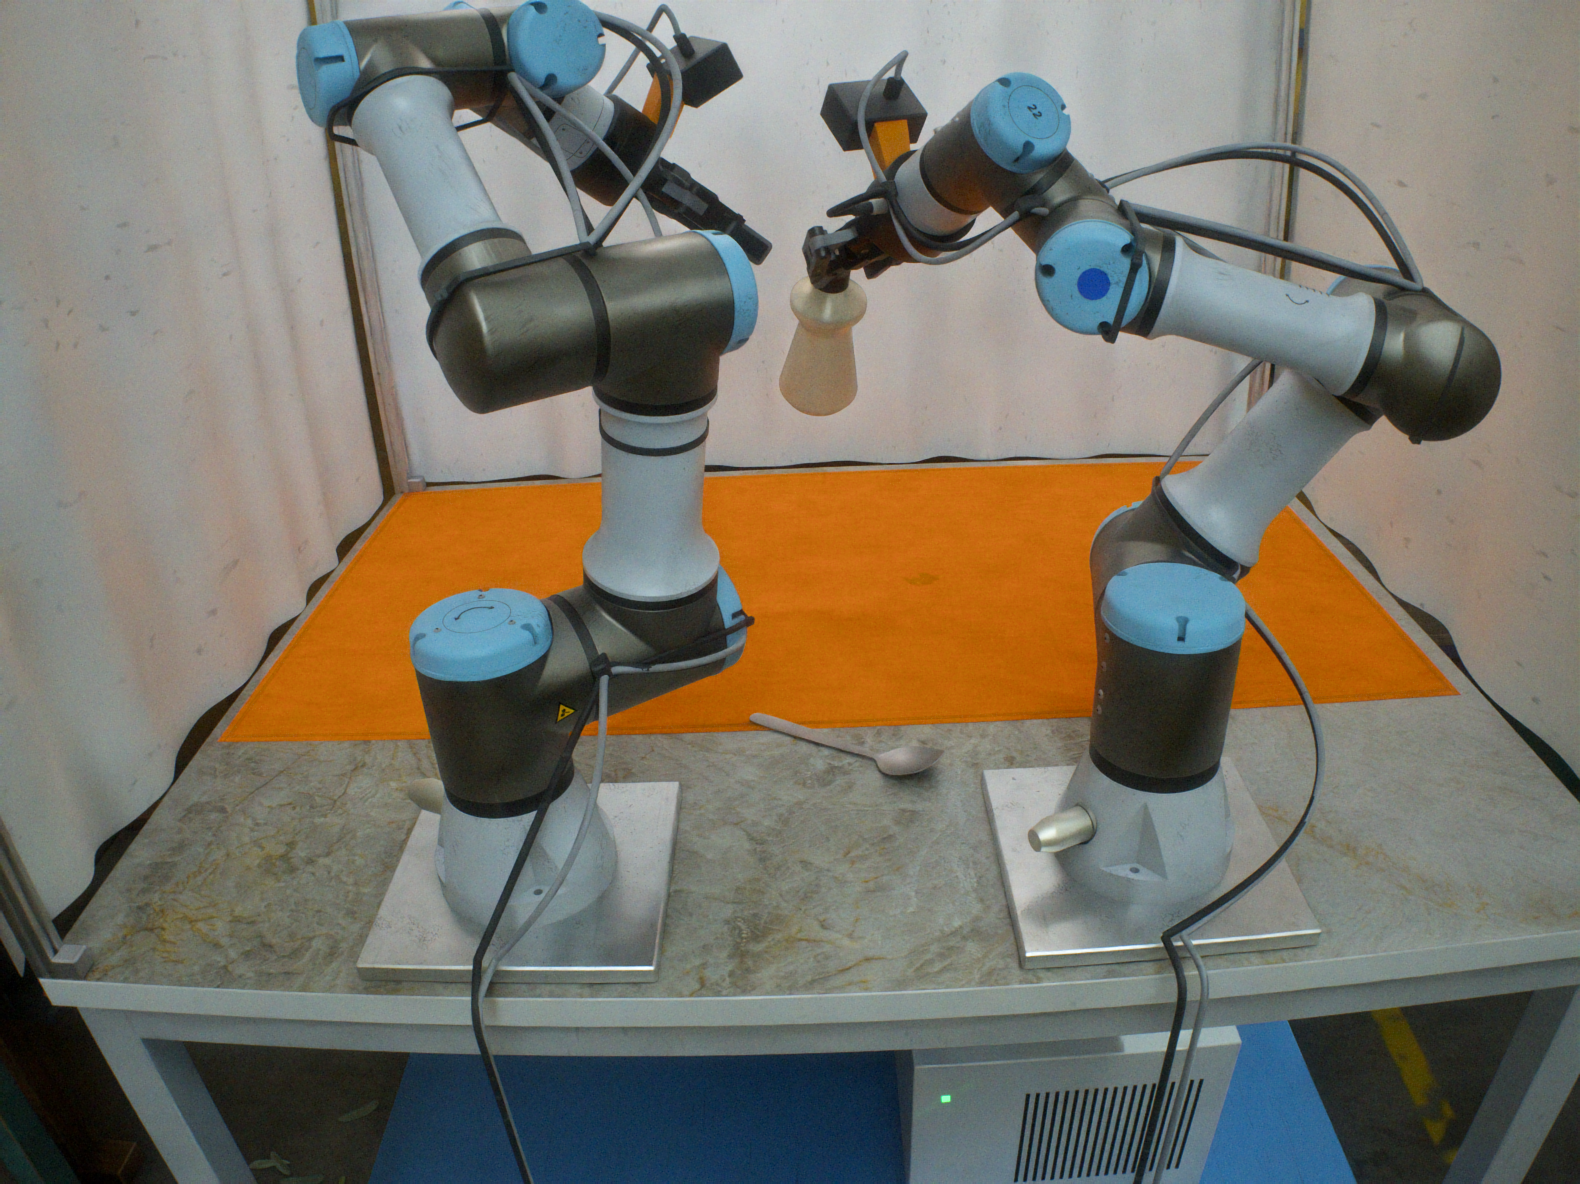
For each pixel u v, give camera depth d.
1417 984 0.724
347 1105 1.597
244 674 1.076
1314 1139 1.218
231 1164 0.863
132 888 0.803
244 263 1.109
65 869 0.781
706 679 1.048
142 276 0.903
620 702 0.747
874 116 0.812
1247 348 0.627
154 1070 0.772
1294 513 1.324
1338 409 0.702
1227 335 0.623
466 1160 1.259
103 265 0.858
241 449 1.099
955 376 1.481
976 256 1.395
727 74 0.809
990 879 0.791
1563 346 0.817
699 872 0.813
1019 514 1.350
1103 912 0.733
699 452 0.688
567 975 0.713
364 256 1.359
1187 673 0.672
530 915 0.696
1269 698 0.972
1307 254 0.666
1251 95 1.294
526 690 0.694
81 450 0.826
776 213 1.372
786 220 1.379
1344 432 0.717
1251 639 1.065
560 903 0.745
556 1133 1.296
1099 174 1.339
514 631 0.686
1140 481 1.429
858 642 1.096
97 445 0.860
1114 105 1.305
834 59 1.292
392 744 0.973
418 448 1.521
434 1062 1.395
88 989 0.718
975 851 0.819
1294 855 0.789
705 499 1.432
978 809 0.862
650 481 0.679
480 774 0.707
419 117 0.604
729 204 1.369
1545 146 0.833
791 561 1.262
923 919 0.759
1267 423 0.734
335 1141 1.537
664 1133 1.294
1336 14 1.169
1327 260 0.662
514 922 0.741
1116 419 1.500
